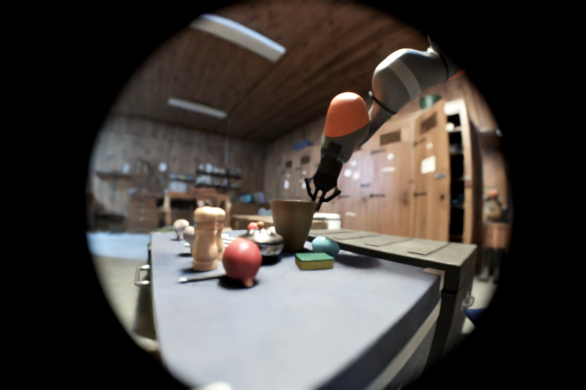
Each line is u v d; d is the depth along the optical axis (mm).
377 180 2570
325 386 132
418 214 2096
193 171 5058
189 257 455
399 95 458
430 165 1900
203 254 366
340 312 239
